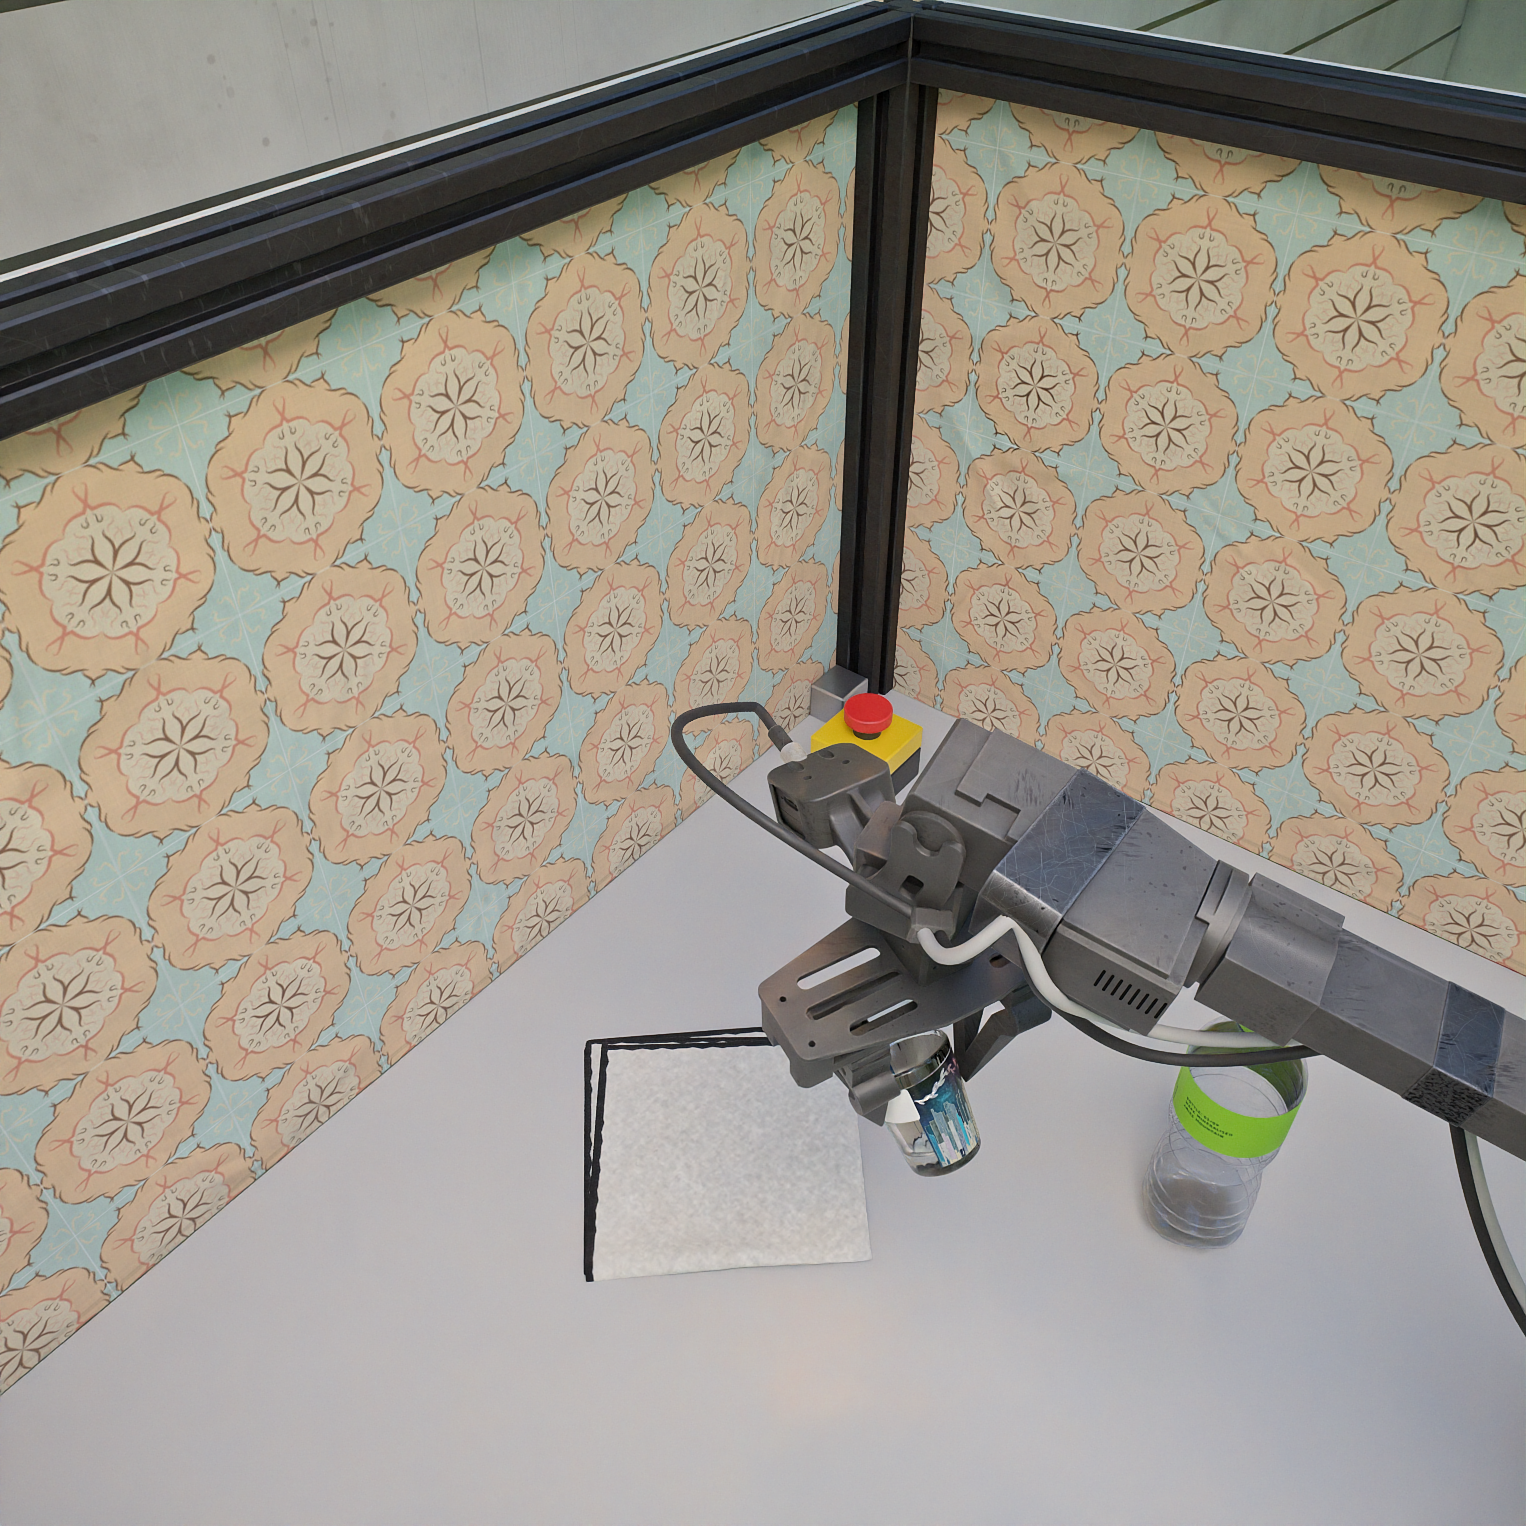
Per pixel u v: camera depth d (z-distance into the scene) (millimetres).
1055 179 875
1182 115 767
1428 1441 730
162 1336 775
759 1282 799
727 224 836
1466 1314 784
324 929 806
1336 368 828
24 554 562
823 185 899
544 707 889
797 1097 892
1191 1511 703
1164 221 846
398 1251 814
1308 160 738
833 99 806
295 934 788
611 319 788
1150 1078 908
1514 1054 444
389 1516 702
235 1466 721
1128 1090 901
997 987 557
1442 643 880
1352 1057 449
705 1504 706
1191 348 879
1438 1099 441
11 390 495
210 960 742
